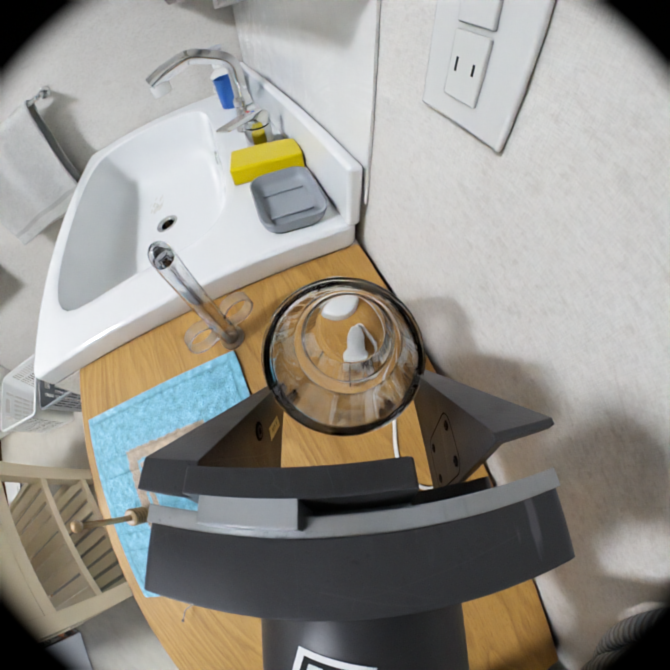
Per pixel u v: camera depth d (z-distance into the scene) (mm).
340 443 266
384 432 269
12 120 221
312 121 292
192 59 268
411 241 249
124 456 251
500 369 193
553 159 85
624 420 90
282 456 261
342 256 354
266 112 343
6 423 727
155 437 262
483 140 112
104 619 576
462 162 142
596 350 103
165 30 332
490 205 139
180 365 300
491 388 213
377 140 215
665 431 64
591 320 101
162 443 260
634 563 69
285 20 209
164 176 630
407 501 59
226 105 494
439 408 102
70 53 223
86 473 857
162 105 531
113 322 280
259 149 354
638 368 78
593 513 114
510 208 126
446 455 95
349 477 51
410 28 102
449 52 90
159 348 309
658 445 68
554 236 106
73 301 347
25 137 288
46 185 443
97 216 484
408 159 191
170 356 304
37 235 534
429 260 234
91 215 460
